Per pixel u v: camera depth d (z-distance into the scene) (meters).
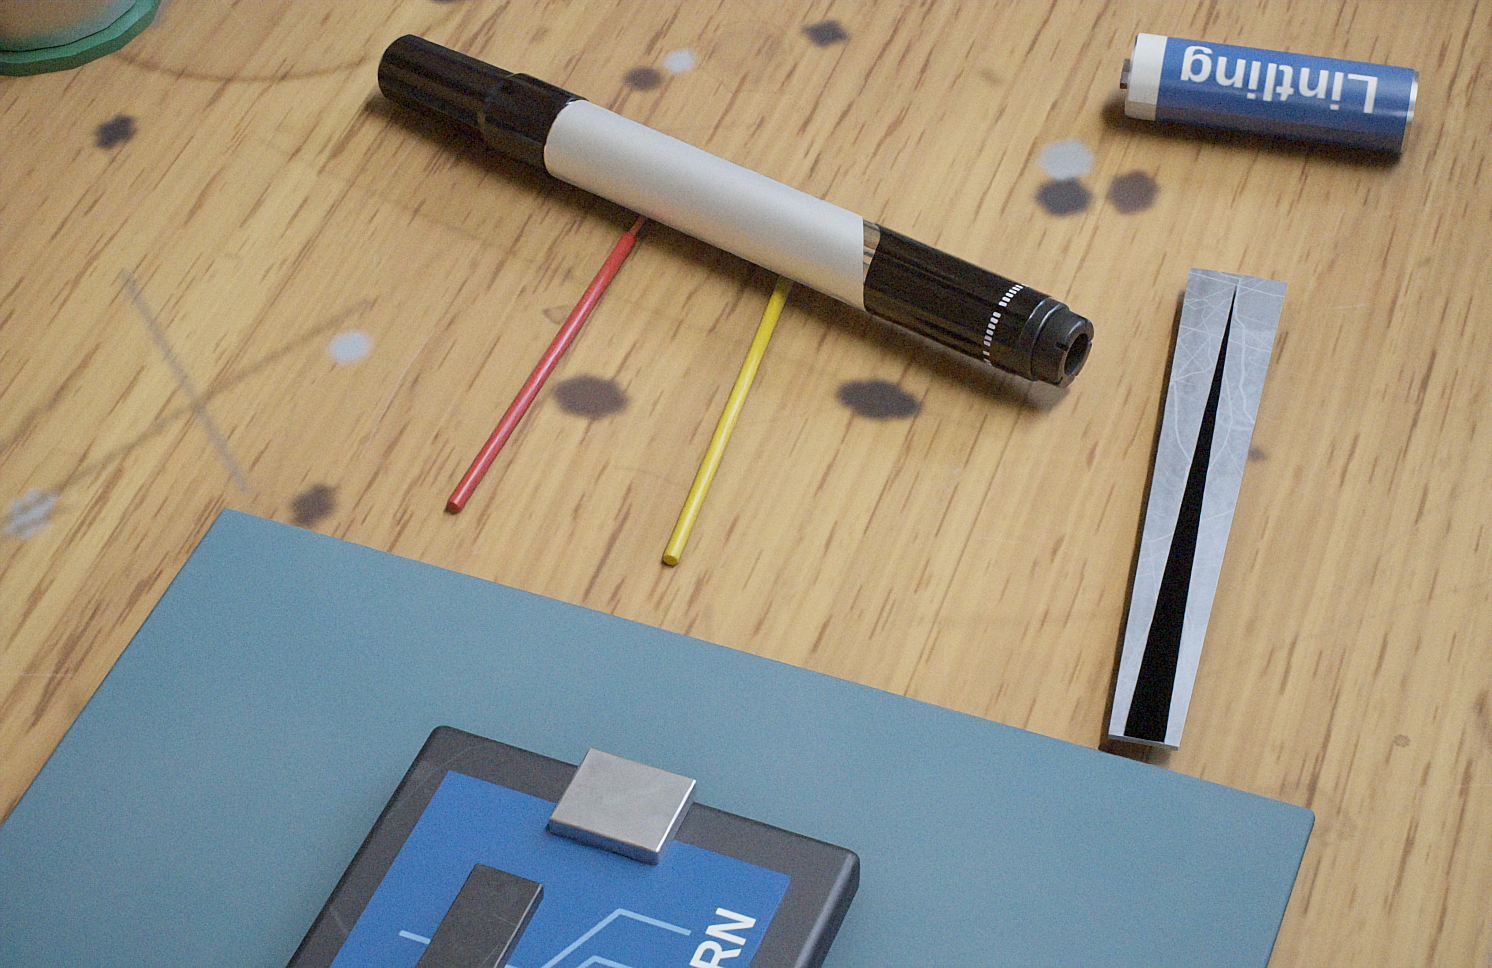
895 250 0.527
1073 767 0.466
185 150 0.570
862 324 0.538
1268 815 0.460
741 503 0.508
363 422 0.521
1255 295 0.537
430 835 0.443
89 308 0.540
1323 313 0.541
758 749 0.468
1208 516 0.500
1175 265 0.549
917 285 0.523
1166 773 0.465
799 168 0.567
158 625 0.485
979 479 0.512
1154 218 0.558
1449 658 0.485
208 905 0.447
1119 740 0.473
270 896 0.448
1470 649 0.487
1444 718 0.477
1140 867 0.453
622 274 0.547
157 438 0.518
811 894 0.439
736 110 0.579
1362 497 0.510
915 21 0.598
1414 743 0.473
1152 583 0.490
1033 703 0.479
